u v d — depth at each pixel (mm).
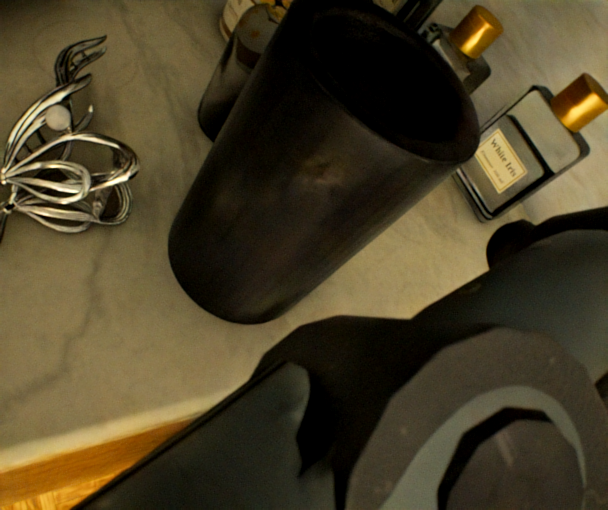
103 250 195
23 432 151
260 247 161
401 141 118
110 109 229
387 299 261
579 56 349
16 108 204
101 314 183
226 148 152
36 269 177
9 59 213
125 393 174
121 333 183
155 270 202
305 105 119
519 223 100
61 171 198
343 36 152
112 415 168
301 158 128
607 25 328
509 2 389
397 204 139
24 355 162
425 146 123
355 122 114
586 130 354
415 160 120
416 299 272
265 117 131
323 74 115
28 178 162
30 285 174
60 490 846
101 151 216
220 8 312
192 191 183
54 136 207
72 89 176
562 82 364
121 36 255
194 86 264
